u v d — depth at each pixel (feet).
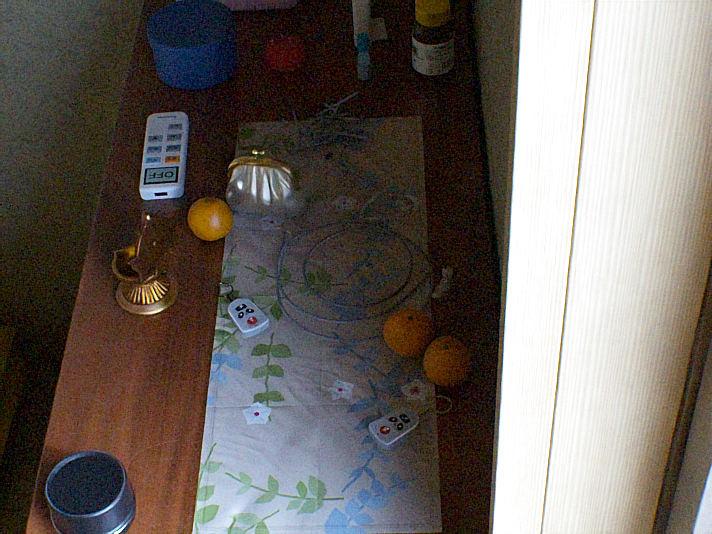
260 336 4.410
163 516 3.901
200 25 5.400
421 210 4.825
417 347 4.212
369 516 3.859
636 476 2.862
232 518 3.880
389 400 4.176
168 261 4.705
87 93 6.976
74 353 4.403
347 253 4.680
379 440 4.021
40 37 6.715
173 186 4.918
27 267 7.945
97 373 4.332
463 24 5.696
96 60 6.818
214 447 4.078
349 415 4.141
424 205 4.844
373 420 4.121
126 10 6.590
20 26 6.667
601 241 2.345
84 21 6.641
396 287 4.542
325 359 4.319
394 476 3.959
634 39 2.027
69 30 6.682
